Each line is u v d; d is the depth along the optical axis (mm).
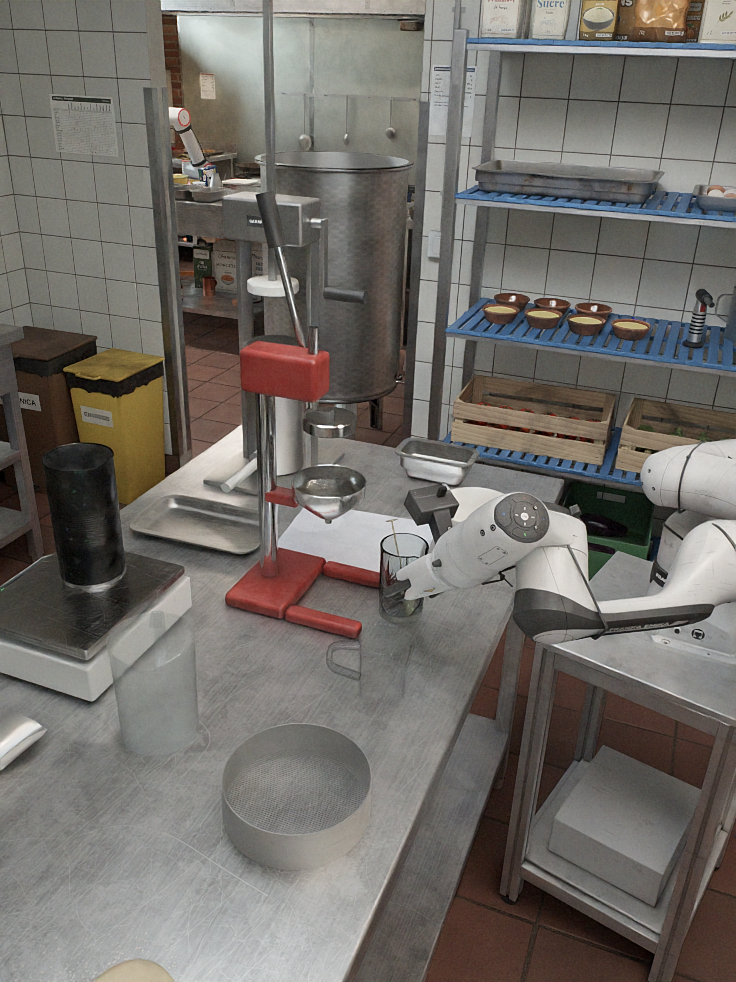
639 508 3121
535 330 2674
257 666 1293
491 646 1359
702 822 1578
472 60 2731
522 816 1838
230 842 1004
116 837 1005
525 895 1991
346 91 7300
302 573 1483
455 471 1821
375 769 1114
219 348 5593
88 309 3698
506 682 2114
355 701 1230
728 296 2741
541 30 2262
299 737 1117
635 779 1987
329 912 926
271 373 1279
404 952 1639
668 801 1930
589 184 2409
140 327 3637
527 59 2672
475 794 1997
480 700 2593
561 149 2743
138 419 3532
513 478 1904
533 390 3023
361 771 1081
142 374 3480
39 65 3303
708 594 1109
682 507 1500
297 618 1381
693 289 2771
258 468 1381
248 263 1757
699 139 2590
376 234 3569
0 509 3153
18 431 2942
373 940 1660
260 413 1333
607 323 2771
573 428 2727
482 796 1993
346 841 986
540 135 2749
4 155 3510
